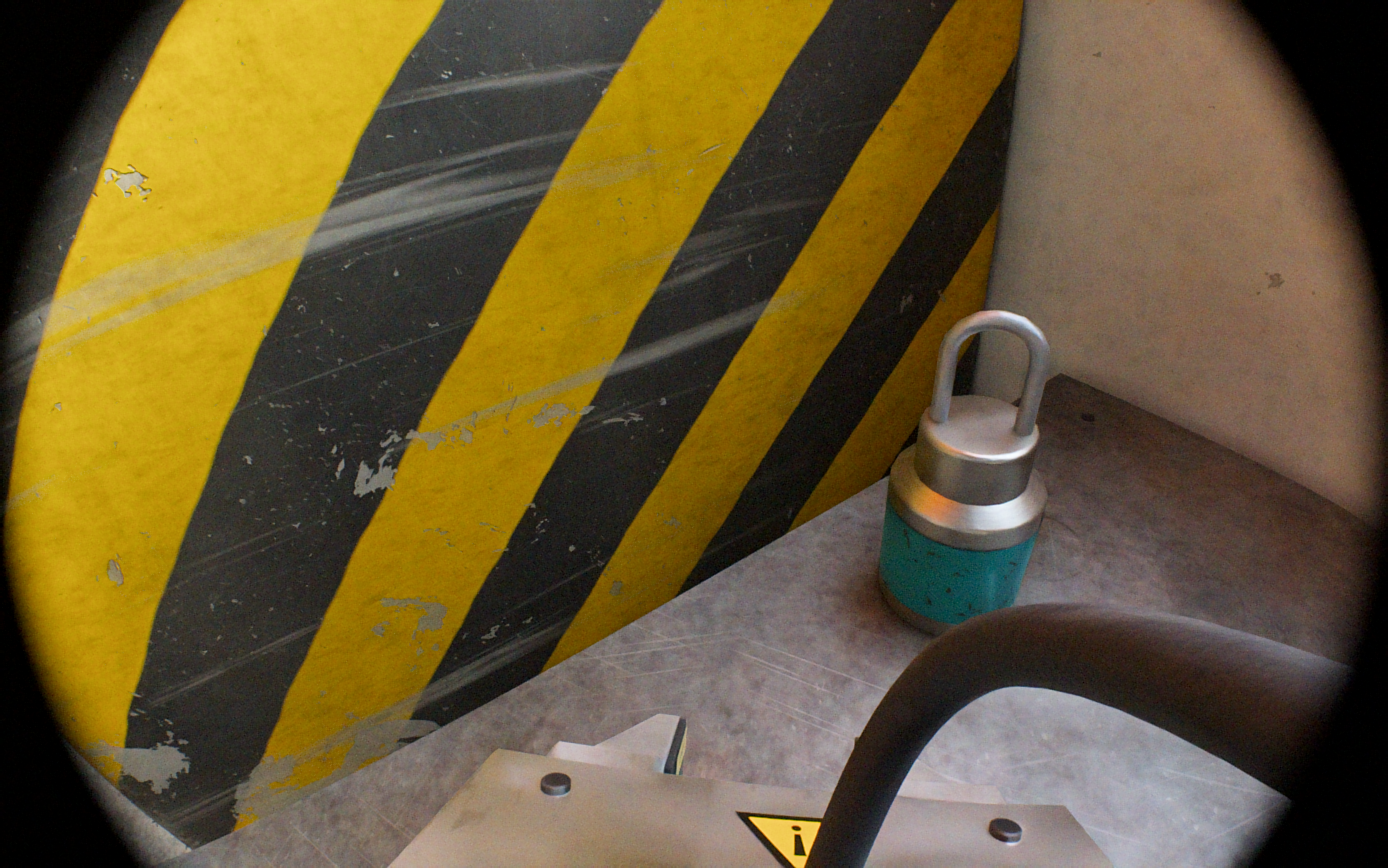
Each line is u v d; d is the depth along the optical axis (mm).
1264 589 295
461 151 270
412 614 369
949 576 276
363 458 309
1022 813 112
